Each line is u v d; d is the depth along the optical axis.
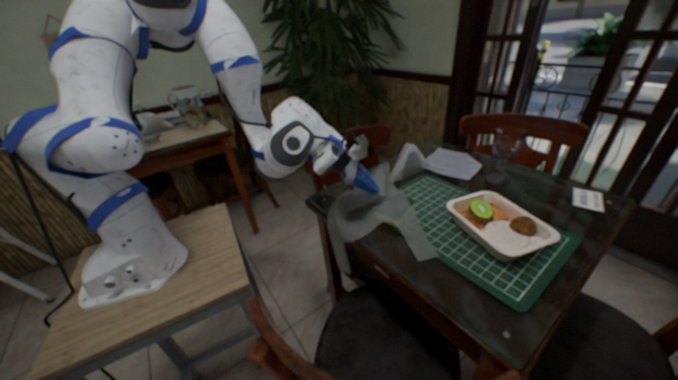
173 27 0.559
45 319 0.577
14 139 0.454
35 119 0.450
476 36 1.742
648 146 1.326
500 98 1.792
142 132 1.579
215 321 1.393
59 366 0.483
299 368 0.365
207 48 0.560
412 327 0.785
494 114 1.145
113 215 0.534
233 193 2.345
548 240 0.572
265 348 0.410
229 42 0.551
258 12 1.992
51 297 1.591
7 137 0.453
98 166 0.451
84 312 0.575
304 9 1.594
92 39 0.477
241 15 1.937
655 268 1.441
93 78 0.473
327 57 1.828
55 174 0.492
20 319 1.505
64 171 0.479
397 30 2.137
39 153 0.455
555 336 0.733
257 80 0.616
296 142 0.581
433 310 0.537
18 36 1.402
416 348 0.736
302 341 1.269
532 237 0.600
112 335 0.525
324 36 1.649
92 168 0.456
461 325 0.495
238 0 1.892
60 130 0.430
